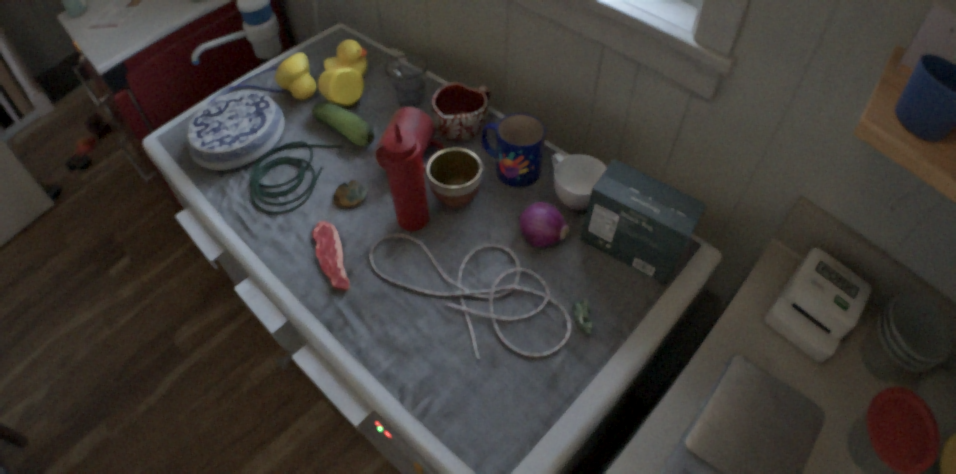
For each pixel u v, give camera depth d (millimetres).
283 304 787
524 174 893
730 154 825
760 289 786
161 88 1368
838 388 687
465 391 710
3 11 2998
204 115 962
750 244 909
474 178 890
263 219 878
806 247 799
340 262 817
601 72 912
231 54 1490
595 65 911
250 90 1086
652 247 765
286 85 1020
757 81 708
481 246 843
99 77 1327
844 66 598
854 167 672
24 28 3209
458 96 1003
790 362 713
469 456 659
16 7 3067
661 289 805
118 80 1247
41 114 2396
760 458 615
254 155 935
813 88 650
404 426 683
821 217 746
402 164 736
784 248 831
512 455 660
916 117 414
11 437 1343
